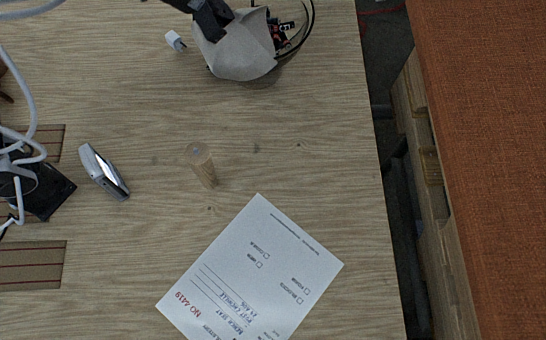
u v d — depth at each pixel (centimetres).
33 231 69.8
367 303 66.2
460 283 65.9
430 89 66.8
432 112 66.4
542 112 63.5
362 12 182.1
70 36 85.9
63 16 87.9
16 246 68.5
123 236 69.7
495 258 54.6
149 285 66.7
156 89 81.2
